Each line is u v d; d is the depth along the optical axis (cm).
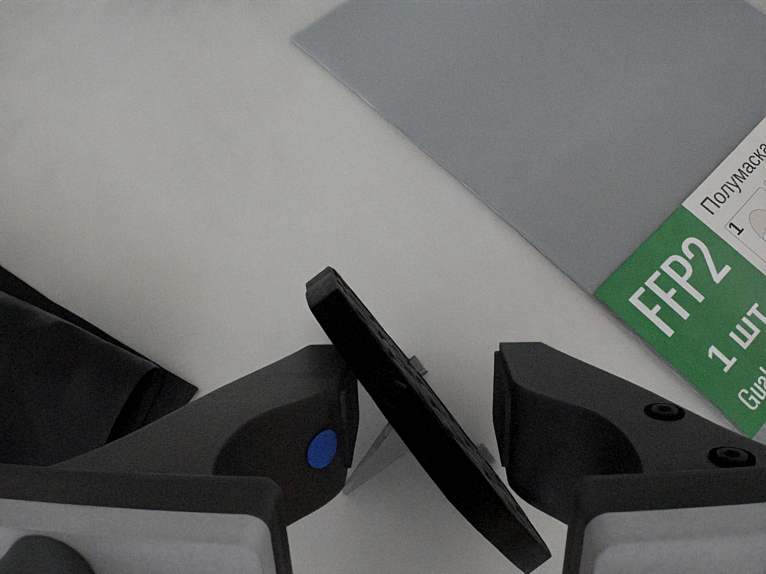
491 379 18.0
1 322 17.2
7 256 20.6
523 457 10.5
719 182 19.7
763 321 17.8
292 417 9.8
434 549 16.2
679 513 5.1
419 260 19.6
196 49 23.7
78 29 24.8
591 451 9.3
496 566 16.0
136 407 17.8
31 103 23.3
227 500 5.5
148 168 21.6
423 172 20.8
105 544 5.0
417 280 19.3
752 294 18.2
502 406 11.1
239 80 22.9
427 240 19.8
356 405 12.4
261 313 19.2
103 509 5.4
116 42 24.3
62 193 21.4
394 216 20.2
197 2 24.8
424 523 16.5
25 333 17.1
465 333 18.6
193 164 21.5
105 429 16.2
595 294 18.5
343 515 16.7
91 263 20.2
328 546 16.4
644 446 8.0
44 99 23.3
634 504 5.3
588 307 18.6
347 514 16.7
